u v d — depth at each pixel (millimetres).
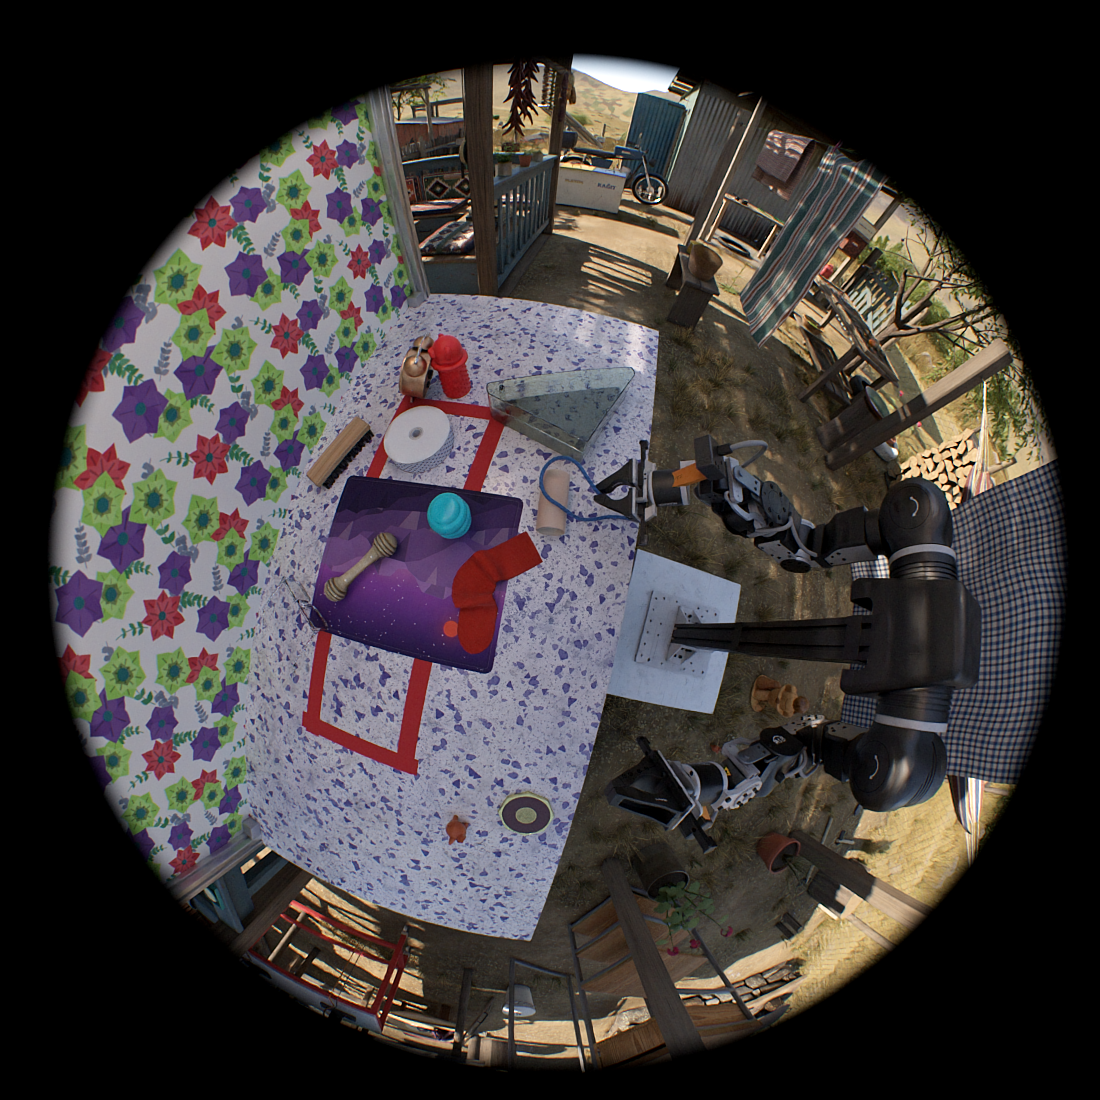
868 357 1080
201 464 262
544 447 583
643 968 417
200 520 285
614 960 715
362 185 236
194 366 182
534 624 515
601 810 1154
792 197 1664
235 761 348
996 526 143
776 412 1722
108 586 116
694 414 1624
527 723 481
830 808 1183
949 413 3109
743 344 1878
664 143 1739
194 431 229
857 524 300
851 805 1208
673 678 845
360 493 529
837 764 244
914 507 203
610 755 1216
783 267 604
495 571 502
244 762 375
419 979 690
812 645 359
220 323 189
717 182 929
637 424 616
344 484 530
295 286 285
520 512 550
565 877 1051
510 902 389
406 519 528
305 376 428
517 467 569
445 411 581
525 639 509
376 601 494
